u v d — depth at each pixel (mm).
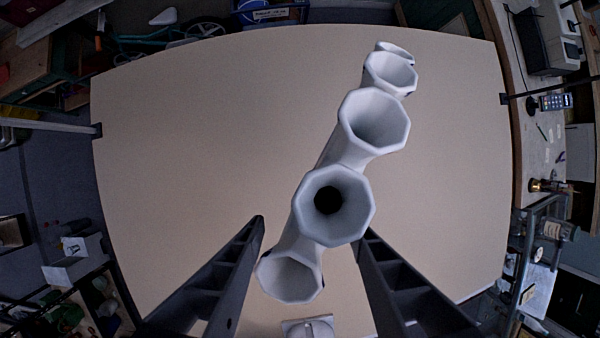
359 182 79
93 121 541
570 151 936
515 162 671
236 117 569
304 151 583
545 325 1154
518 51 606
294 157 582
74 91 1114
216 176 574
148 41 1065
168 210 572
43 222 1398
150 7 1000
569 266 1037
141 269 576
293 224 115
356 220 81
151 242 573
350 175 79
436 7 958
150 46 1392
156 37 1390
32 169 1362
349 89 580
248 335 608
